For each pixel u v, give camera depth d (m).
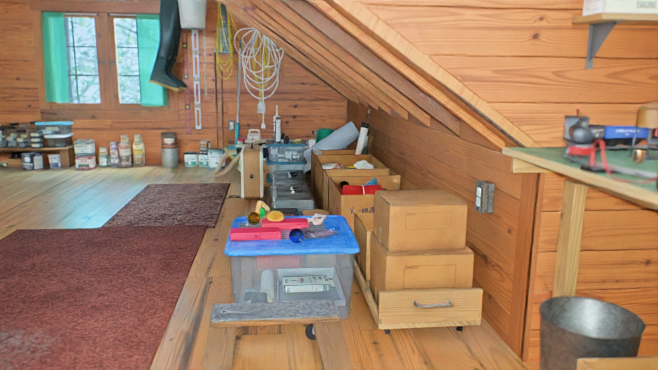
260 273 2.614
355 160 4.128
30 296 2.301
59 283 2.447
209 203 4.008
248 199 4.177
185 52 5.624
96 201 4.058
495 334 2.018
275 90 5.804
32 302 2.241
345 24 1.794
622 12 1.459
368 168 3.643
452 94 1.621
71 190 4.432
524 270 1.800
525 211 1.788
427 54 1.578
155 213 3.701
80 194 4.288
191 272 2.618
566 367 1.440
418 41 1.564
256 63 5.726
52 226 3.381
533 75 1.622
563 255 1.659
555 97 1.644
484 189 2.025
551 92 1.640
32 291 2.354
